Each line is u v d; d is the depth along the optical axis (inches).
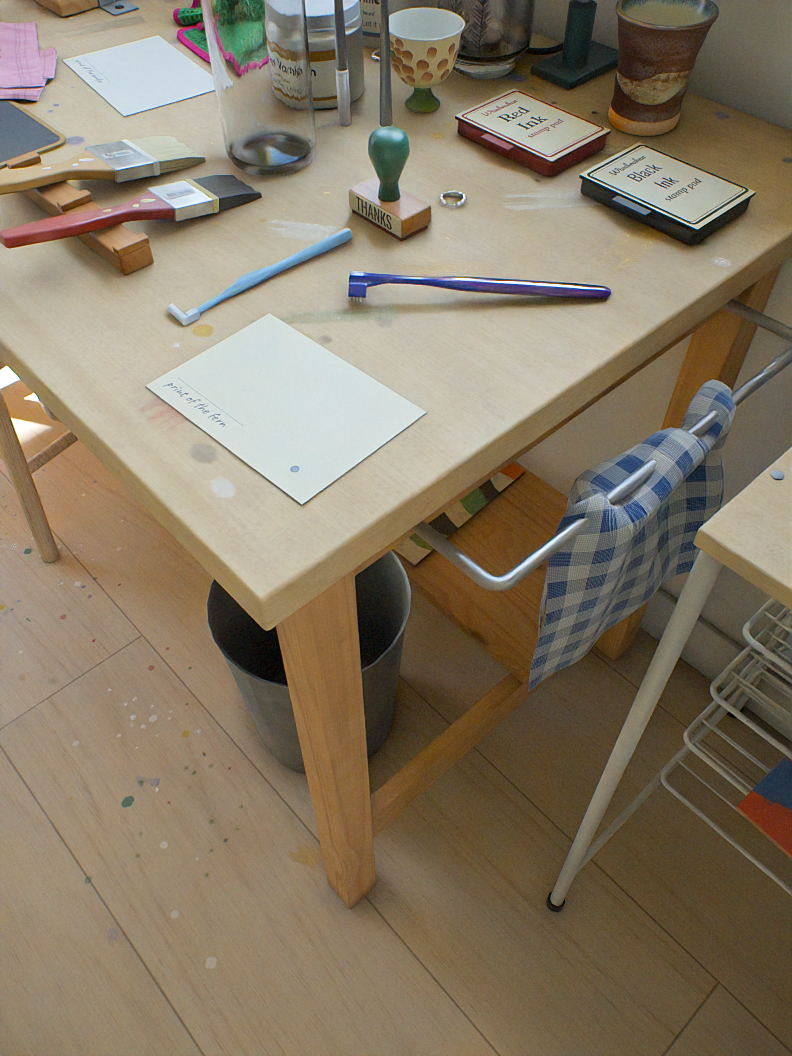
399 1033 38.57
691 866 43.10
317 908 41.96
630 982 39.80
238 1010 39.21
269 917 41.72
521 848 43.72
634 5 28.53
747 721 30.99
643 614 48.64
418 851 43.66
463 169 28.35
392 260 25.02
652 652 51.05
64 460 61.81
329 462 19.72
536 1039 38.38
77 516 58.37
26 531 57.56
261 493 19.17
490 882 42.67
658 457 23.53
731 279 24.54
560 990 39.60
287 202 27.13
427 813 44.91
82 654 51.35
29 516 53.39
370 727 43.28
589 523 22.31
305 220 26.45
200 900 42.27
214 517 18.73
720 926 41.32
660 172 26.78
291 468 19.59
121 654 51.32
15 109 31.06
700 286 24.02
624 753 28.48
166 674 50.41
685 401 35.87
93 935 41.32
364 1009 39.18
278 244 25.61
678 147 29.10
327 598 22.34
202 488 19.29
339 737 28.33
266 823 44.66
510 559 45.31
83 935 41.33
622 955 40.52
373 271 24.68
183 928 41.46
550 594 23.95
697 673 50.12
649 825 44.43
